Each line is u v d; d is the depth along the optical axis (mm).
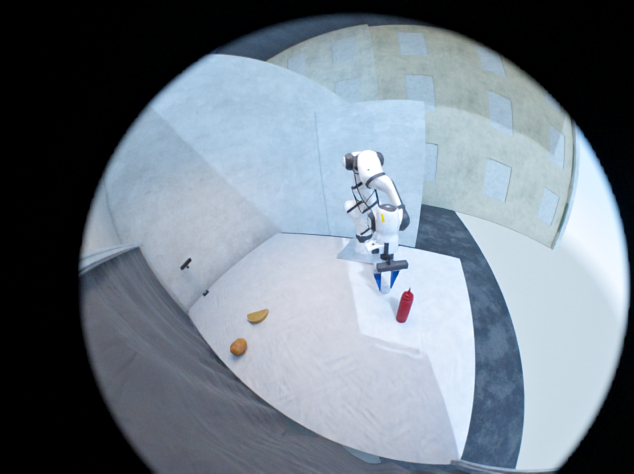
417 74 1396
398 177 1920
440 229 3301
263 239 1598
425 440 320
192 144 403
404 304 605
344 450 309
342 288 894
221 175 833
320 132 1679
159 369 88
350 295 850
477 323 1415
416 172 1768
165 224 514
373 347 621
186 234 729
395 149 1626
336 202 2552
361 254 1121
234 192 1044
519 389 730
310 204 2250
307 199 2143
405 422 385
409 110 1106
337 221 2822
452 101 1835
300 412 427
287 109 1006
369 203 874
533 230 3324
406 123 1278
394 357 580
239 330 694
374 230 585
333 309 785
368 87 2339
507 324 1313
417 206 2127
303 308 798
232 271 1136
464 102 1649
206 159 612
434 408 404
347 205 908
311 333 686
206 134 456
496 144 2231
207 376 264
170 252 622
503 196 3392
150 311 176
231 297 890
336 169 2114
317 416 419
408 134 1396
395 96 2431
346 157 603
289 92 822
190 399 117
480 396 853
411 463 579
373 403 452
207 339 634
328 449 260
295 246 1331
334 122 1513
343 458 246
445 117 2451
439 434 324
